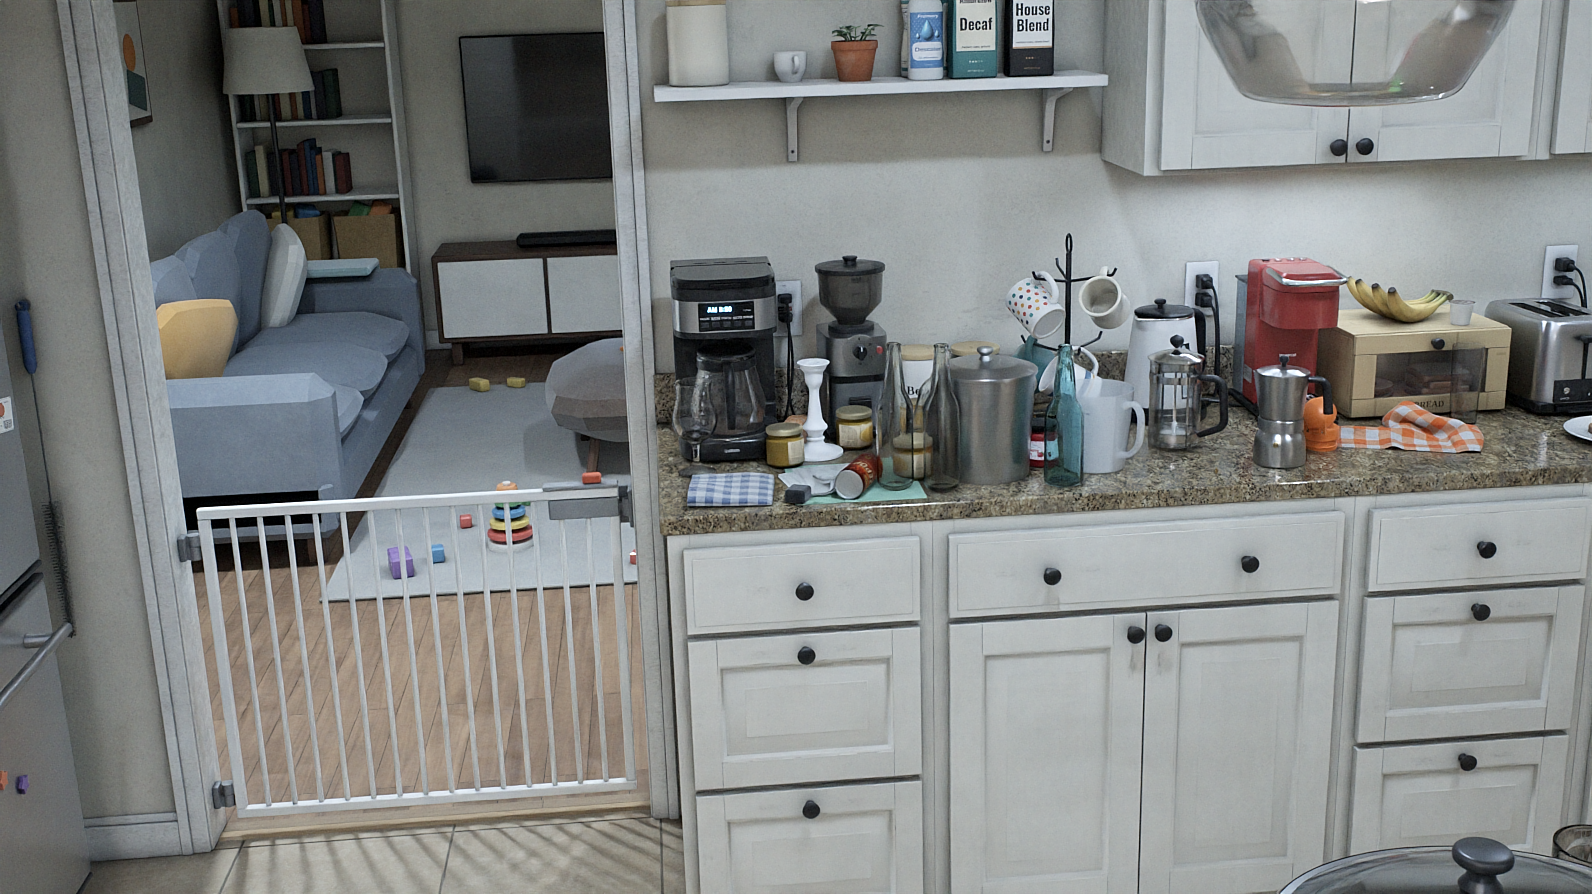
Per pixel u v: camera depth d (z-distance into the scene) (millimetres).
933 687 2926
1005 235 3372
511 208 8272
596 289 7962
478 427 6865
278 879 3442
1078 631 2902
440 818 3665
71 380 3268
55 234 3189
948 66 3139
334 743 4057
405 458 6445
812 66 3243
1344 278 3095
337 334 6546
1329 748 3014
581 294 7962
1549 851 3119
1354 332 3230
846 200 3321
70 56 3090
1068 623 2896
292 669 4506
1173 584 2894
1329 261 3455
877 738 2926
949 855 3014
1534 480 2927
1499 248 3484
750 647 2849
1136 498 2862
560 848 3531
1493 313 3372
